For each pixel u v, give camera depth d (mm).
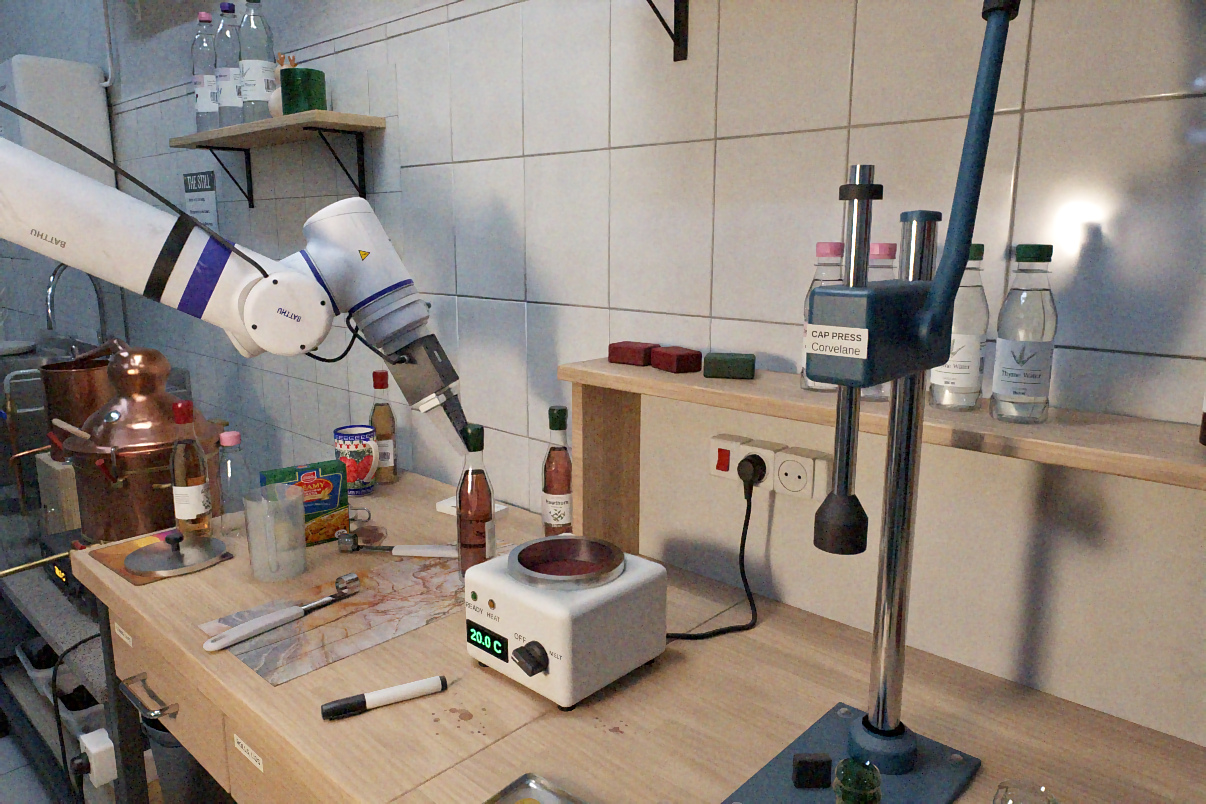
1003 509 935
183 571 1245
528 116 1423
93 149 2716
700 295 1229
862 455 1043
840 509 658
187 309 942
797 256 1111
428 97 1603
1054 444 751
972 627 978
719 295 1205
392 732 857
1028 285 921
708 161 1186
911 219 699
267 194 2096
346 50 1777
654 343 1302
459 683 950
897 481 743
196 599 1166
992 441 788
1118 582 865
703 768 800
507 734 855
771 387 1013
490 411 1608
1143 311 851
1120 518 856
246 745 986
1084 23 851
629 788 771
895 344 640
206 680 984
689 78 1188
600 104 1309
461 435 1213
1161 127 819
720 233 1189
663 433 1262
